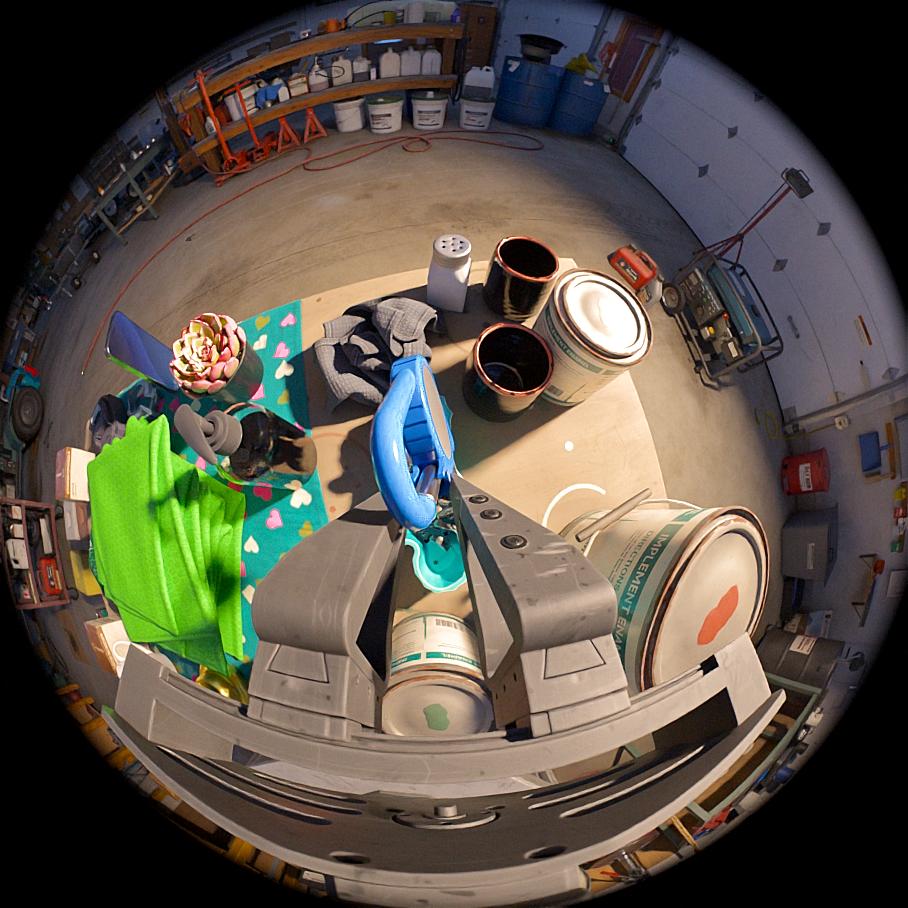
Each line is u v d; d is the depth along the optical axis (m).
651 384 1.211
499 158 1.475
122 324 0.175
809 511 1.095
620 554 0.194
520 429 0.338
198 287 1.112
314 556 0.057
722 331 1.039
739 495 1.173
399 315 0.275
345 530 0.070
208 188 1.303
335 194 1.285
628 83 0.845
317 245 1.198
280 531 0.294
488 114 1.397
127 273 1.097
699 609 0.131
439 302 0.340
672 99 0.653
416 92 1.266
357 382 0.288
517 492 0.326
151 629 0.168
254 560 0.284
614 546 0.209
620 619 0.156
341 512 0.306
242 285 1.130
